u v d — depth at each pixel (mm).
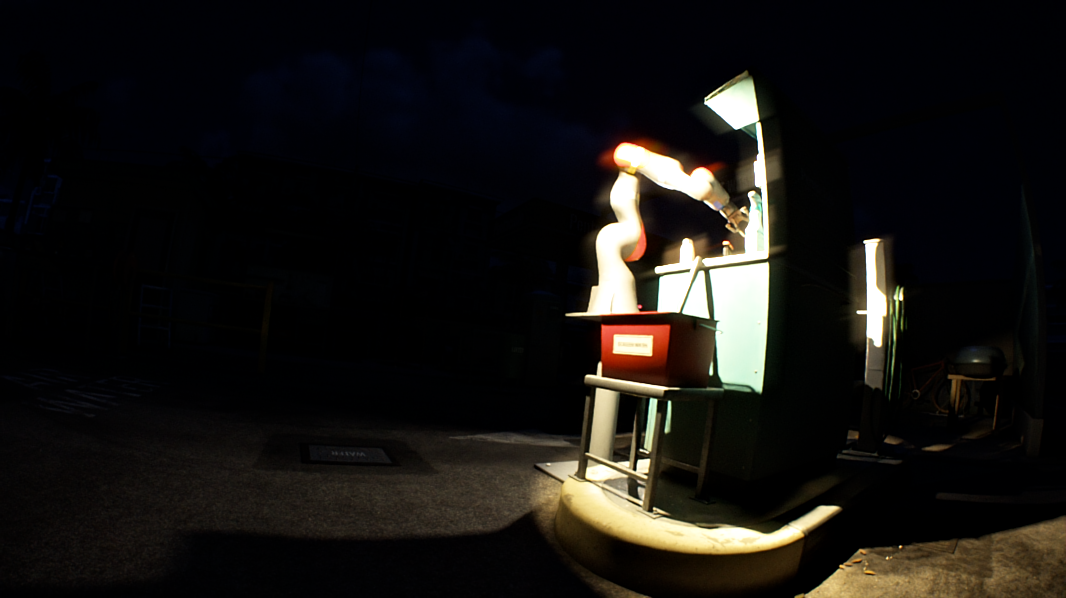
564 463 2012
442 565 925
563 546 1089
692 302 1426
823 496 1098
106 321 2785
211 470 1167
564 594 841
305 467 1455
